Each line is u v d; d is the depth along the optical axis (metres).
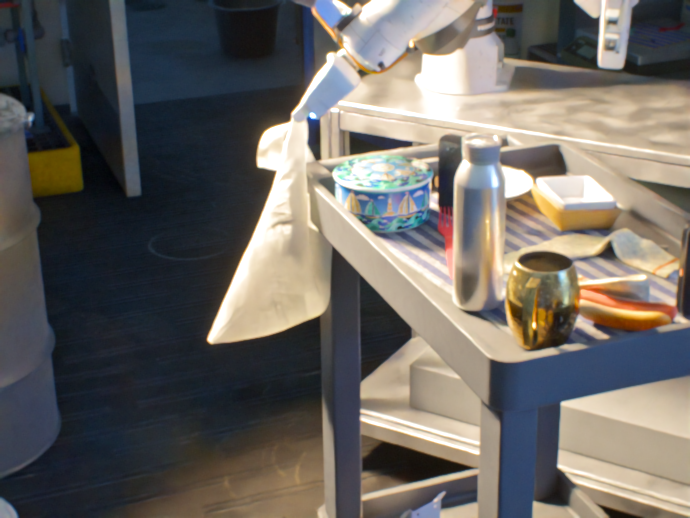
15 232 2.728
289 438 2.975
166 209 4.252
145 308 3.593
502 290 1.753
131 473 2.857
